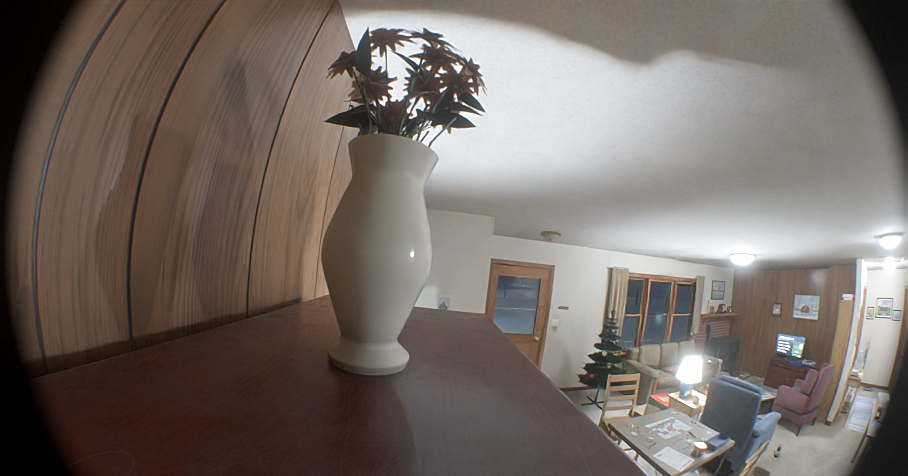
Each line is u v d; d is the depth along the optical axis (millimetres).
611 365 3392
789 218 918
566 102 676
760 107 370
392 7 401
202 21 124
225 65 185
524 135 925
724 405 1514
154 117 118
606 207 1693
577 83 582
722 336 4105
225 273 262
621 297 4080
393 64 594
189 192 187
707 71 371
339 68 221
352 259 197
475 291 2544
